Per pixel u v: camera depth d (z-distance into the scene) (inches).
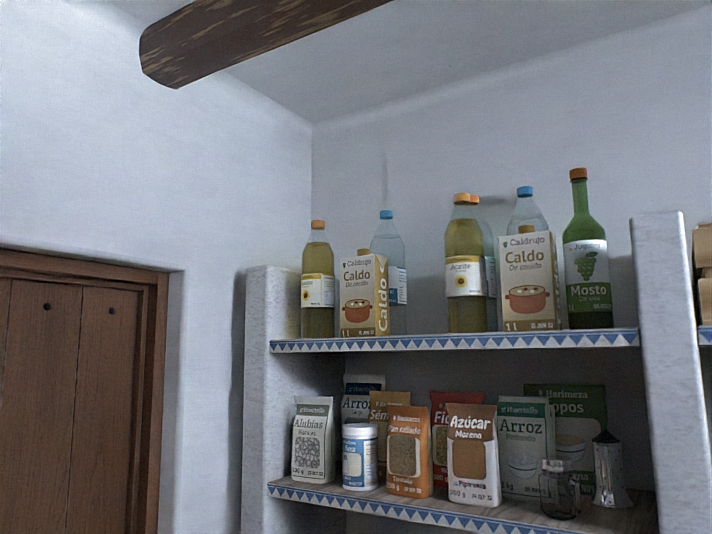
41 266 37.34
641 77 44.75
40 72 36.59
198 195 47.71
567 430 40.57
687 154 42.22
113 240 40.10
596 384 41.61
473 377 49.21
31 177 35.40
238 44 39.55
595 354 43.91
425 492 38.81
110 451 42.55
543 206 47.78
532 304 36.66
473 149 52.17
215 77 50.60
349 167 60.11
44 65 36.87
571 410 40.63
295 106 57.78
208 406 46.37
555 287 36.57
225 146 51.20
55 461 38.86
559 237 46.70
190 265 46.17
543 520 33.60
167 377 45.07
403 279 50.18
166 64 42.50
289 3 35.53
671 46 43.83
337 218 60.06
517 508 36.26
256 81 52.41
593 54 47.07
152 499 43.02
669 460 29.44
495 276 45.77
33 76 36.15
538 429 38.12
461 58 48.91
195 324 46.01
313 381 51.66
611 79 46.04
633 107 44.80
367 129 59.47
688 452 29.02
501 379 47.80
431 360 51.68
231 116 52.32
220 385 47.79
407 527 50.75
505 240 38.29
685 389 29.47
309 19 36.66
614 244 44.25
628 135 44.73
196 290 46.47
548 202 47.59
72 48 38.77
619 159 44.87
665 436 29.69
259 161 55.25
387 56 48.38
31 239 35.02
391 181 56.84
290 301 49.84
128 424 44.12
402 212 55.60
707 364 39.72
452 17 42.92
